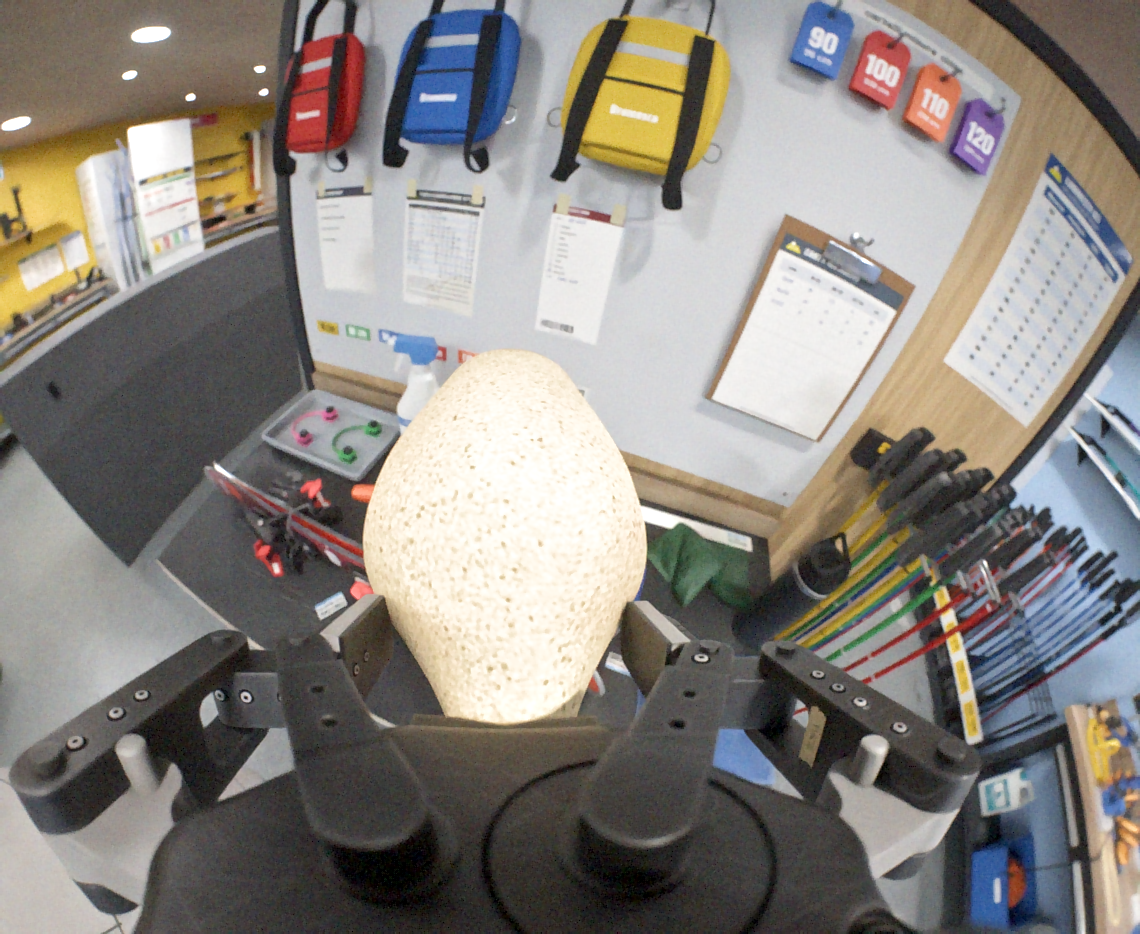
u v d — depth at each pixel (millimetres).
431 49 262
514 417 115
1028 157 191
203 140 1677
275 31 660
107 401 704
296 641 61
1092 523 929
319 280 595
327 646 65
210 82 932
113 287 1454
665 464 740
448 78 288
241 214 2621
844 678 64
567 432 119
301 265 574
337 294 614
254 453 643
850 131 287
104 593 837
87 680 576
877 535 760
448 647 91
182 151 1027
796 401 558
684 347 571
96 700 559
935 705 1437
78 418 579
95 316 546
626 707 508
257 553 437
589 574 105
